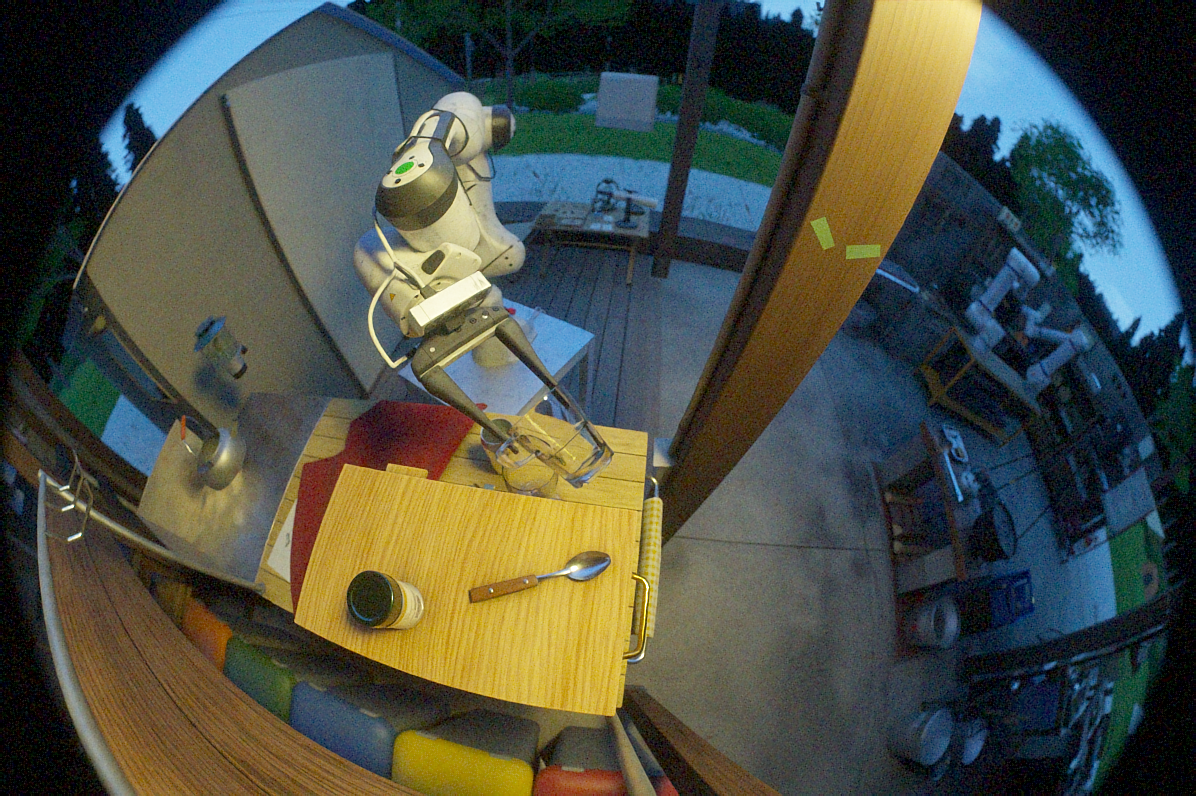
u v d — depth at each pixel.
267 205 0.600
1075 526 1.111
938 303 1.765
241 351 0.522
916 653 1.082
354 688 0.724
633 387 1.740
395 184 0.240
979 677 0.937
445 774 0.487
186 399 0.541
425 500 0.359
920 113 0.096
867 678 1.060
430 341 0.337
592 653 0.296
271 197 0.598
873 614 1.212
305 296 0.990
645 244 2.395
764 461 1.585
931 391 1.883
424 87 1.003
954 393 1.765
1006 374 1.415
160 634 0.150
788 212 0.276
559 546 0.346
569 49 21.313
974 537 0.858
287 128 0.464
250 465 0.612
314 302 1.054
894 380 2.035
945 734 0.644
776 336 0.395
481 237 0.642
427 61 0.846
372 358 1.586
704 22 0.652
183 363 0.500
